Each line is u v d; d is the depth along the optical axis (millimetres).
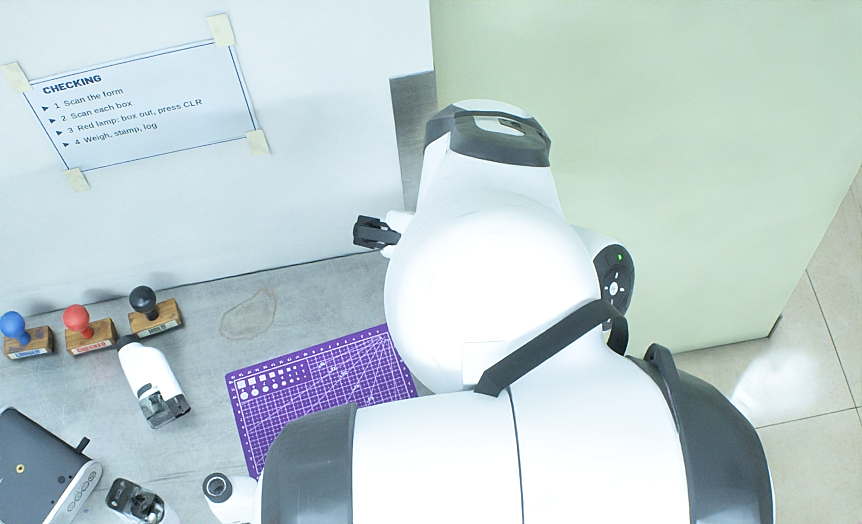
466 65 1166
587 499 345
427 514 352
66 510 1073
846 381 1945
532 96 1231
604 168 1393
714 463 346
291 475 371
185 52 858
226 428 1118
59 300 1214
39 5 784
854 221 2105
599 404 369
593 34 1136
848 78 1248
